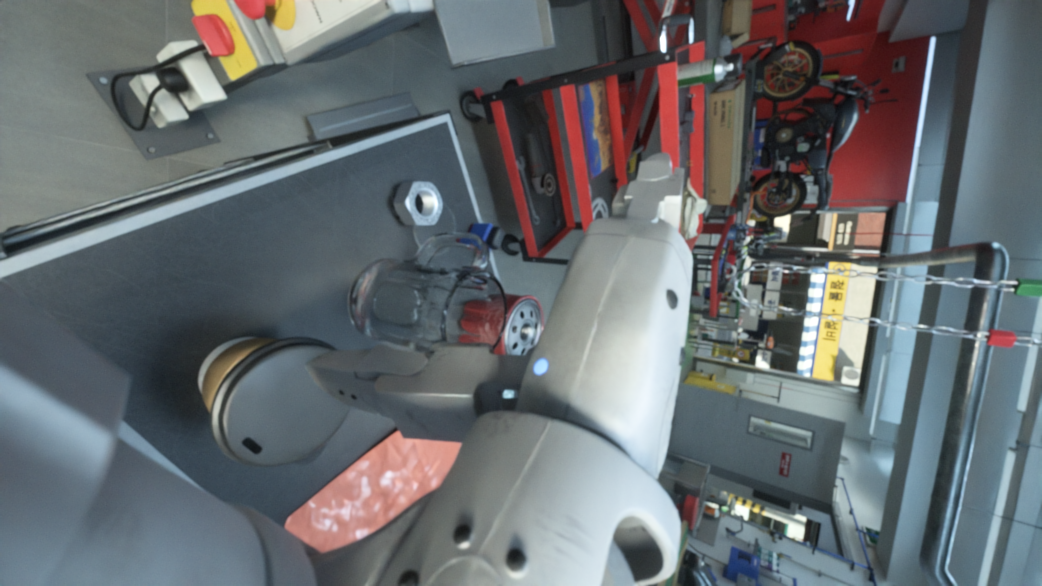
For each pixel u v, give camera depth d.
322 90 1.131
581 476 0.071
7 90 0.671
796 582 2.924
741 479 4.796
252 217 0.303
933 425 2.998
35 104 0.699
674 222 0.150
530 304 0.510
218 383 0.239
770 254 4.788
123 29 0.781
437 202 0.420
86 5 0.735
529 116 1.688
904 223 5.383
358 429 0.407
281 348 0.243
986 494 2.841
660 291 0.100
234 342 0.287
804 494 4.377
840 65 5.902
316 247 0.348
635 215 0.134
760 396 6.841
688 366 7.109
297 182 0.328
